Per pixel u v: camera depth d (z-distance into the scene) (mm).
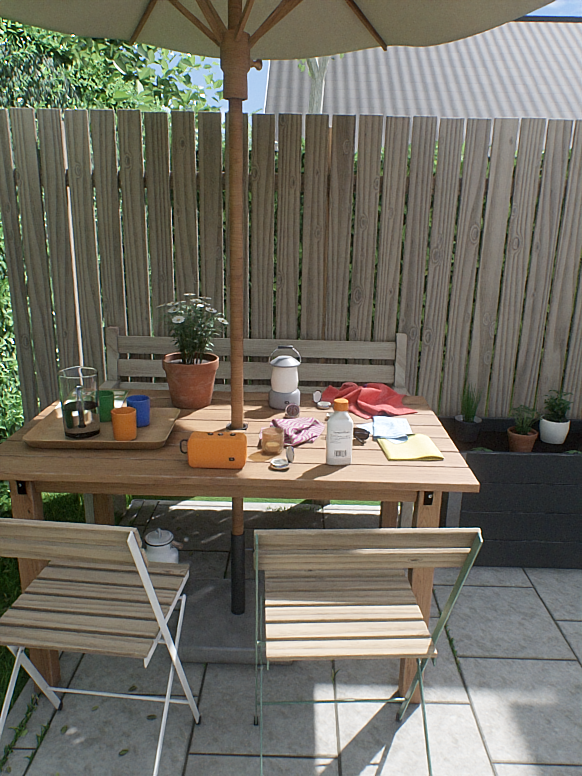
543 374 2748
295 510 2938
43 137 2499
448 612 1293
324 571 1591
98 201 2566
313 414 2042
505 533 2464
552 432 2600
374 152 2495
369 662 1966
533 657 2007
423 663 1484
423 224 2572
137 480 1558
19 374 2787
